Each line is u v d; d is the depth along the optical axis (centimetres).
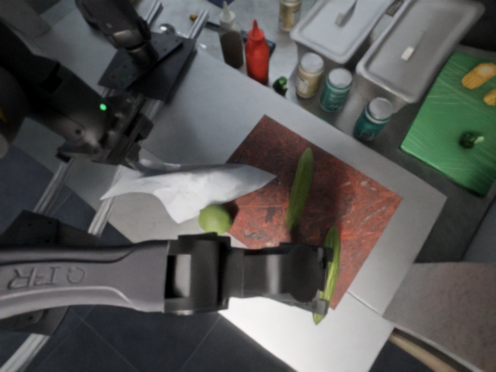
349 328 49.8
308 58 64.1
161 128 62.5
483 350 28.5
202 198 52.6
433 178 66.6
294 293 24.7
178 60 64.6
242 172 49.2
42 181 162.4
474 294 32.6
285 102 63.4
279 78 72.6
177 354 133.9
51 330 48.8
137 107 26.2
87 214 155.7
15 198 159.8
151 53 61.1
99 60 69.0
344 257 53.3
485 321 29.7
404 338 45.7
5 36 19.5
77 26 72.1
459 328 31.5
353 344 49.0
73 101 22.2
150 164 34.9
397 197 56.3
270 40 79.8
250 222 55.8
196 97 64.6
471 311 31.6
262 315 50.9
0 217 156.8
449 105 70.5
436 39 66.4
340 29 68.1
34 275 18.5
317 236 54.6
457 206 64.4
